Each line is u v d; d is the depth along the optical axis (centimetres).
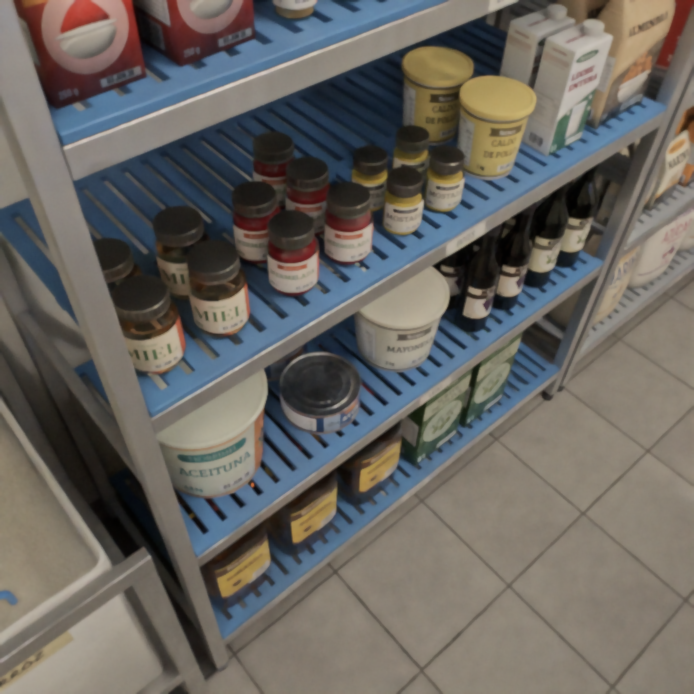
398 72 140.0
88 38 55.8
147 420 83.8
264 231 96.4
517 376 193.1
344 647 159.0
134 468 99.9
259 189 96.3
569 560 174.0
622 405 206.2
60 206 58.8
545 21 114.1
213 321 88.9
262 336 92.4
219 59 63.8
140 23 64.1
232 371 90.1
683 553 175.9
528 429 199.7
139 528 177.0
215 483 116.5
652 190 169.9
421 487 186.5
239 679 154.0
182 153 119.7
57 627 88.9
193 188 113.3
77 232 61.4
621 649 160.1
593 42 109.5
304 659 157.1
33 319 118.5
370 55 72.8
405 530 178.3
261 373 114.3
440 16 76.4
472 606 165.8
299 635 160.5
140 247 134.4
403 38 74.6
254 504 120.3
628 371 214.9
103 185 113.3
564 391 209.1
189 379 87.4
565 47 108.5
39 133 53.8
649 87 218.3
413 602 166.1
